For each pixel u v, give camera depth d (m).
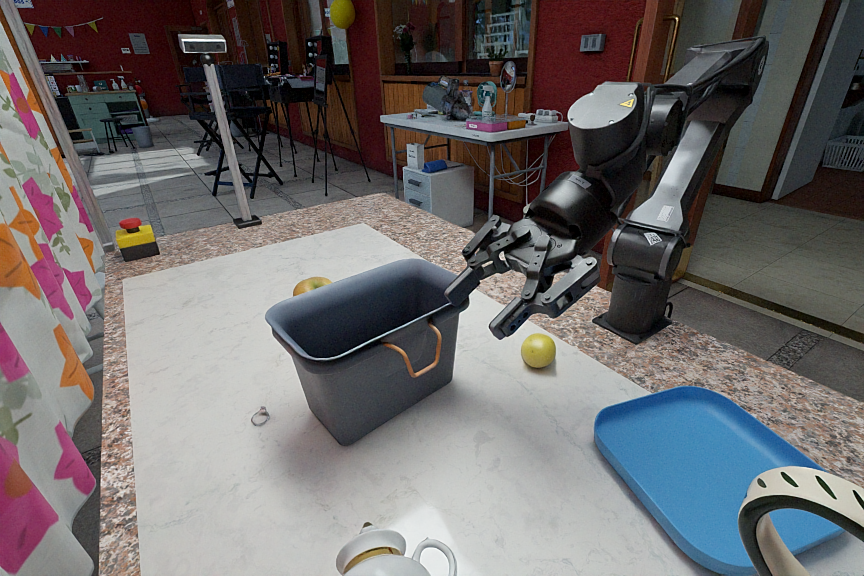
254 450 0.457
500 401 0.512
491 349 0.605
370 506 0.395
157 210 3.692
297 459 0.445
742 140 3.389
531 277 0.379
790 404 0.496
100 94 7.023
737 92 0.580
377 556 0.287
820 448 0.440
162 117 11.100
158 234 3.153
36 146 0.748
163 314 0.718
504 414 0.493
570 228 0.393
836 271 2.322
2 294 0.419
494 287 0.772
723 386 0.526
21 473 0.296
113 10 10.063
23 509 0.294
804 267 2.376
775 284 2.211
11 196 0.507
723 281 2.256
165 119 10.618
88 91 7.037
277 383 0.553
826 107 3.361
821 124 3.447
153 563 0.355
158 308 0.736
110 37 10.207
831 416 0.478
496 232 0.445
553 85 2.551
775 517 0.373
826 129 3.592
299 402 0.520
